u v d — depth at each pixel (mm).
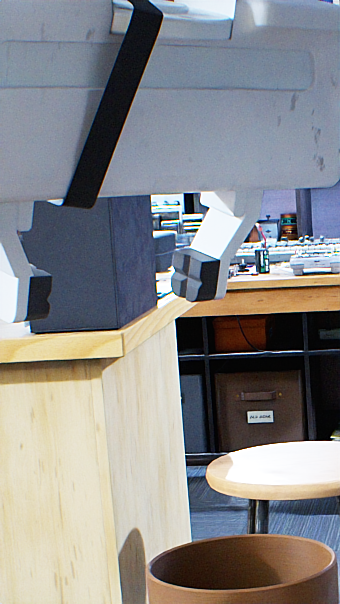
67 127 465
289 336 5301
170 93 489
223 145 515
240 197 541
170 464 2719
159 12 458
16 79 447
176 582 554
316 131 544
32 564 2298
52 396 2225
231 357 4955
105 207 2114
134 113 482
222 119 510
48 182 469
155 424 2593
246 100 514
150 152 493
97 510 2266
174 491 2750
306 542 555
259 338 4987
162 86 489
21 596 2314
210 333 5009
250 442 5033
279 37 508
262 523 2317
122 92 465
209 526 4273
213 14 498
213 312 4157
